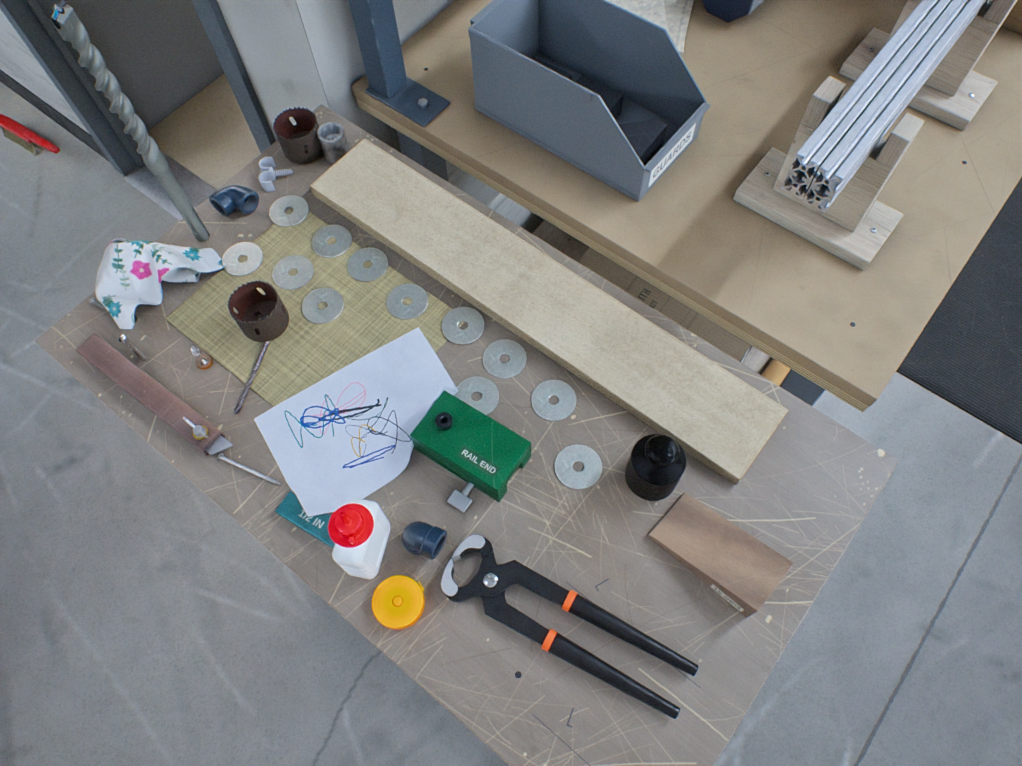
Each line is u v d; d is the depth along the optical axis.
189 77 2.248
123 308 0.838
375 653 1.562
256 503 0.772
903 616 1.566
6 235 2.081
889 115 0.749
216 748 1.491
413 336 0.852
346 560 0.669
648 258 0.894
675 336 0.845
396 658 0.701
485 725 0.673
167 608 1.616
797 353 0.834
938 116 0.974
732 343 1.510
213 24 1.053
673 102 0.957
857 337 0.838
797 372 0.862
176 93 2.244
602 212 0.926
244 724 1.509
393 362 0.838
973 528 1.643
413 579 0.733
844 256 0.879
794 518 0.749
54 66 1.826
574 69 1.028
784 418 0.797
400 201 0.905
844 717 1.484
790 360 0.853
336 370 0.836
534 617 0.714
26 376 1.880
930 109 0.974
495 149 0.977
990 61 1.022
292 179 0.964
